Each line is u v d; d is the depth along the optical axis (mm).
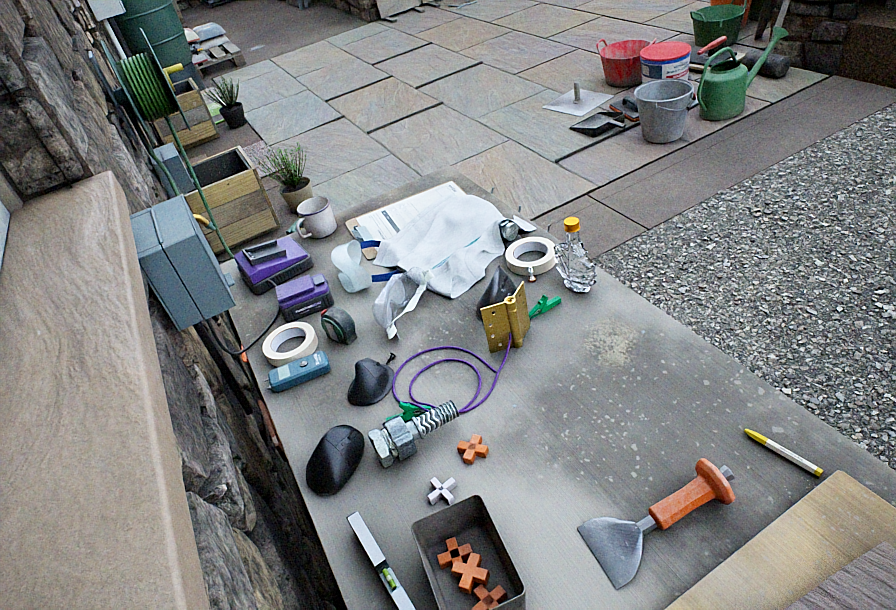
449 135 3973
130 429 562
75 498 511
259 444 1658
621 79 3978
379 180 3676
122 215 973
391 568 898
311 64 5856
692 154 3191
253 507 1103
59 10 2097
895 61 3297
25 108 980
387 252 1520
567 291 1300
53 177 1048
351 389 1162
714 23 4082
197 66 6130
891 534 782
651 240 2703
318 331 1361
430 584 795
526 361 1166
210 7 9172
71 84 1542
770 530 815
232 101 4773
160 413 604
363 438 1075
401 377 1199
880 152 2868
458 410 1096
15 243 930
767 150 3079
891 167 2758
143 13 5085
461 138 3904
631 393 1058
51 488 525
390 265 1488
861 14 3461
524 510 928
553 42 4976
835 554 777
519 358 1175
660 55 3606
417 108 4449
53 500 514
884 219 2503
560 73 4426
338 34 6532
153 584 434
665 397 1038
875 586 722
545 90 4248
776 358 2059
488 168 3519
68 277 813
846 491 836
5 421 607
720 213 2753
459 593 848
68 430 578
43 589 449
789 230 2570
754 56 3729
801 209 2660
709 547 832
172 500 505
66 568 459
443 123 4143
